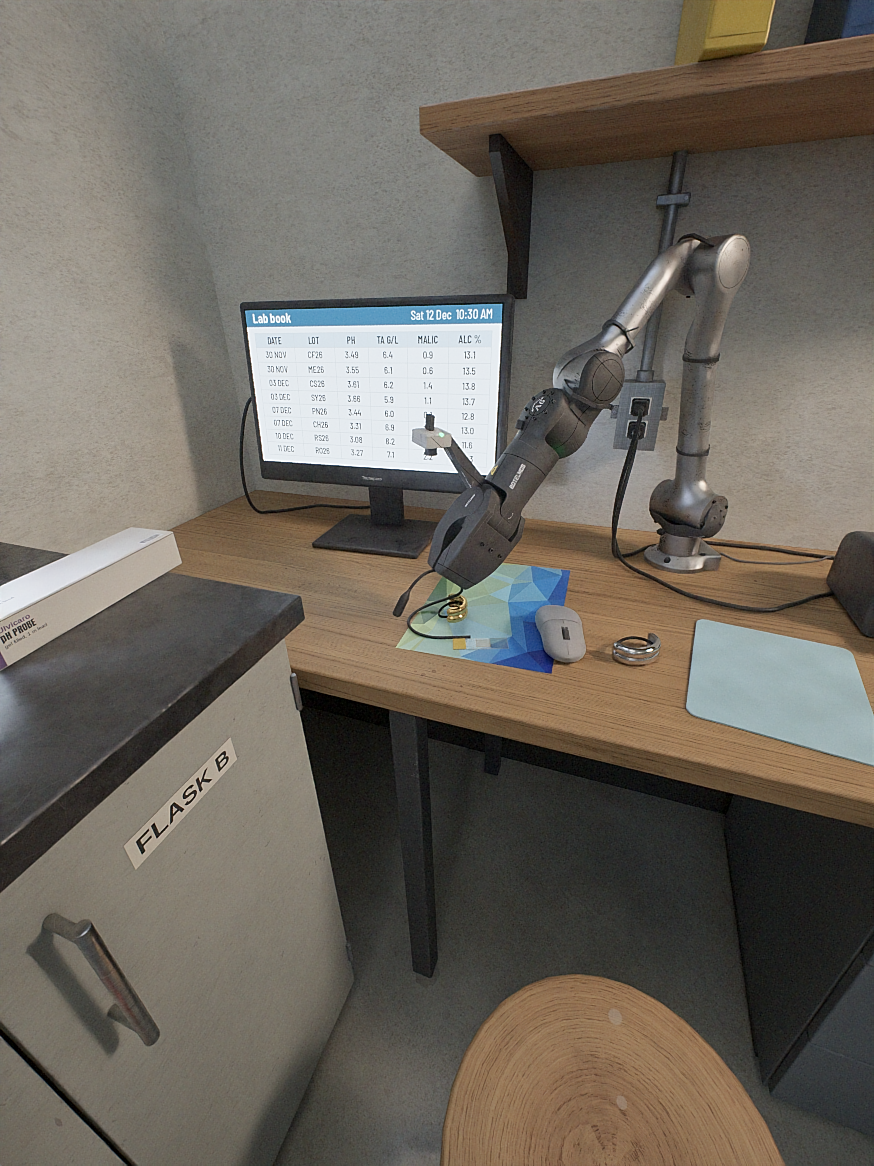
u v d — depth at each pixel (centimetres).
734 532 97.9
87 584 47.5
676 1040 54.0
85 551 52.2
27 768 32.1
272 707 54.6
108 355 91.5
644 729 54.4
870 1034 65.6
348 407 91.7
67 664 41.8
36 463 82.9
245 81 91.3
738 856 110.4
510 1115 49.3
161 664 41.5
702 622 72.2
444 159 86.5
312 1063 78.3
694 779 51.7
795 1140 78.8
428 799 77.9
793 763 50.0
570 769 140.8
